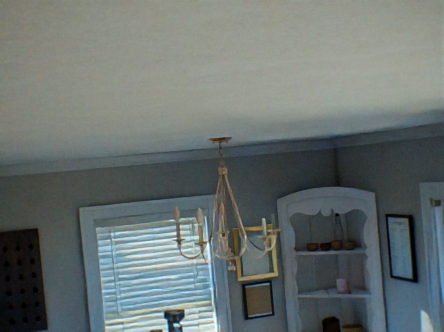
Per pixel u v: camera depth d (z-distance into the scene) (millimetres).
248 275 5746
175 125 2540
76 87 1267
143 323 5558
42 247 5328
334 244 5691
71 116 1820
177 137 3425
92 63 1022
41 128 2117
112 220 5464
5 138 2399
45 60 958
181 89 1449
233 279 5744
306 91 1722
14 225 5275
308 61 1203
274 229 4002
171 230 5636
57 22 737
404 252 5118
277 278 5851
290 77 1409
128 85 1308
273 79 1418
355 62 1267
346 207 5599
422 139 4839
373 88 1793
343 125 3718
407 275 5101
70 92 1330
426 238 4848
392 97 2134
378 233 5469
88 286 5391
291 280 5826
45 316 5249
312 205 5731
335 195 5625
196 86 1421
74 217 5403
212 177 5722
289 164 5912
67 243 5382
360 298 5810
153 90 1422
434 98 2324
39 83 1172
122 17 744
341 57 1189
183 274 5667
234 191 5770
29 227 5305
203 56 1052
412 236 5012
